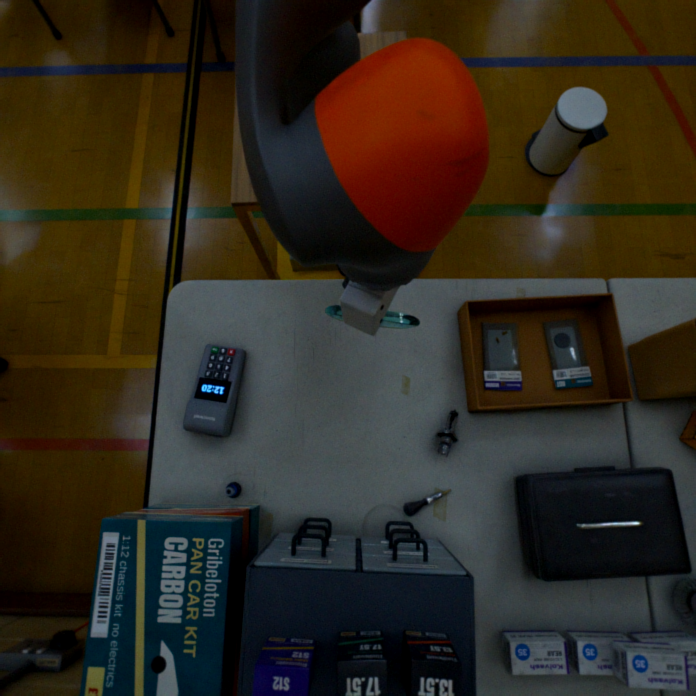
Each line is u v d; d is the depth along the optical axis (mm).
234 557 643
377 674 483
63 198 1811
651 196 1760
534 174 1791
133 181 1820
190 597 607
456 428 850
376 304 463
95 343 1671
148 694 582
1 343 1679
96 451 1582
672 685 674
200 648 593
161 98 1909
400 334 893
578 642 727
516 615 777
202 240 1756
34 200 1812
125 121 1887
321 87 842
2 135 1885
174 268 1721
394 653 560
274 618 571
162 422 864
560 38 1936
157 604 606
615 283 908
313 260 326
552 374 865
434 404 861
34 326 1691
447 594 573
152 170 1831
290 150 289
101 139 1869
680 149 1804
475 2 1989
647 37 1929
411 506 799
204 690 582
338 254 319
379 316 495
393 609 571
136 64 1950
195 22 1984
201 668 587
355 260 325
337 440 850
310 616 571
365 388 871
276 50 292
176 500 831
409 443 846
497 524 811
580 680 753
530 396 857
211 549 620
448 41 1944
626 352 876
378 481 832
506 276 1697
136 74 1940
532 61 1911
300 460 843
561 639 732
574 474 754
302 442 850
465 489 825
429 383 870
